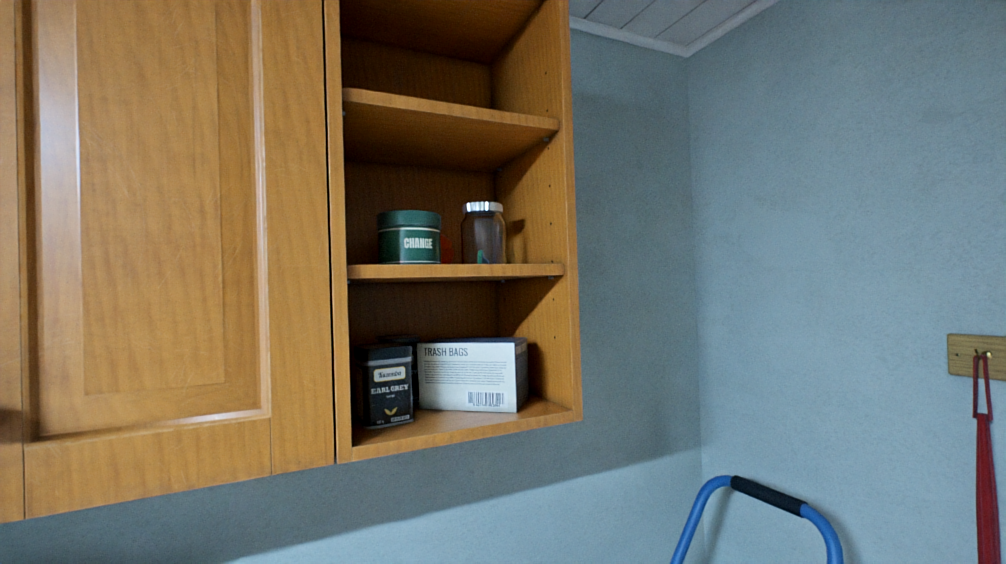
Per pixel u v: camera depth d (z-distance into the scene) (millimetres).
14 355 450
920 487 823
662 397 1218
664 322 1227
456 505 969
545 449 1064
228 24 538
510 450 1026
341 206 582
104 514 724
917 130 814
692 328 1270
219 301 525
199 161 520
